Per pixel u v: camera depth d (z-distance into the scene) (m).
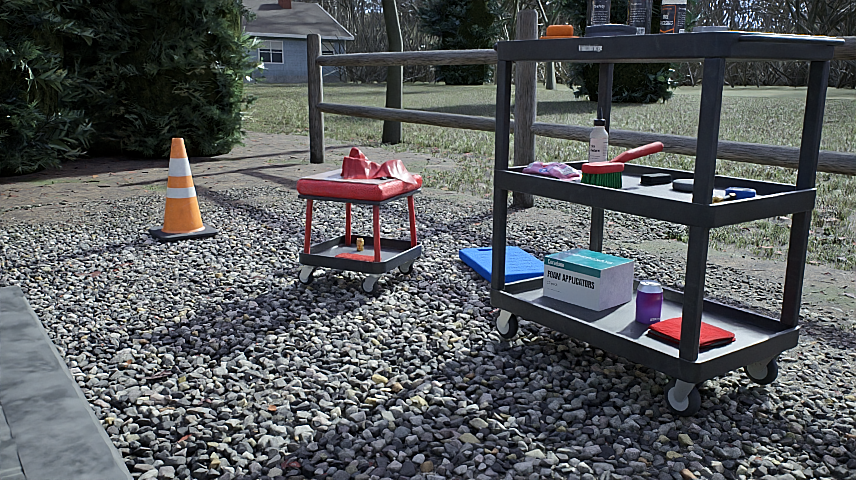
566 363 2.047
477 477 1.463
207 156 6.866
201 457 1.531
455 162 6.727
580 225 3.883
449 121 4.886
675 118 12.558
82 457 1.509
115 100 6.450
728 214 1.578
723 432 1.679
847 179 5.798
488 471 1.502
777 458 1.555
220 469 1.514
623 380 1.945
